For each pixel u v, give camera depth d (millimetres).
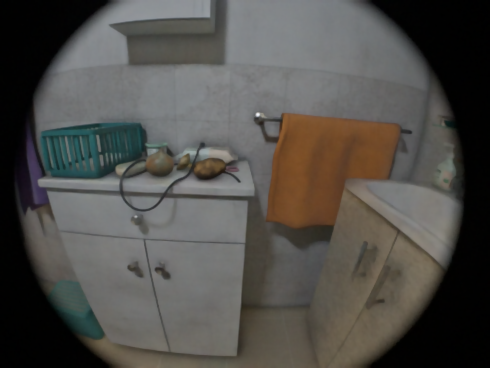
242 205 501
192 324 669
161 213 506
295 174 684
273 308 1066
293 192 708
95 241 538
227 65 656
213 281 591
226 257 559
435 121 661
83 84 661
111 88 672
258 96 694
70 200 492
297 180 687
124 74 657
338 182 711
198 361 776
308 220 729
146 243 540
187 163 586
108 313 657
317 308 793
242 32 622
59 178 475
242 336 905
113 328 693
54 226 879
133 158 659
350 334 537
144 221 515
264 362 786
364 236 536
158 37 621
